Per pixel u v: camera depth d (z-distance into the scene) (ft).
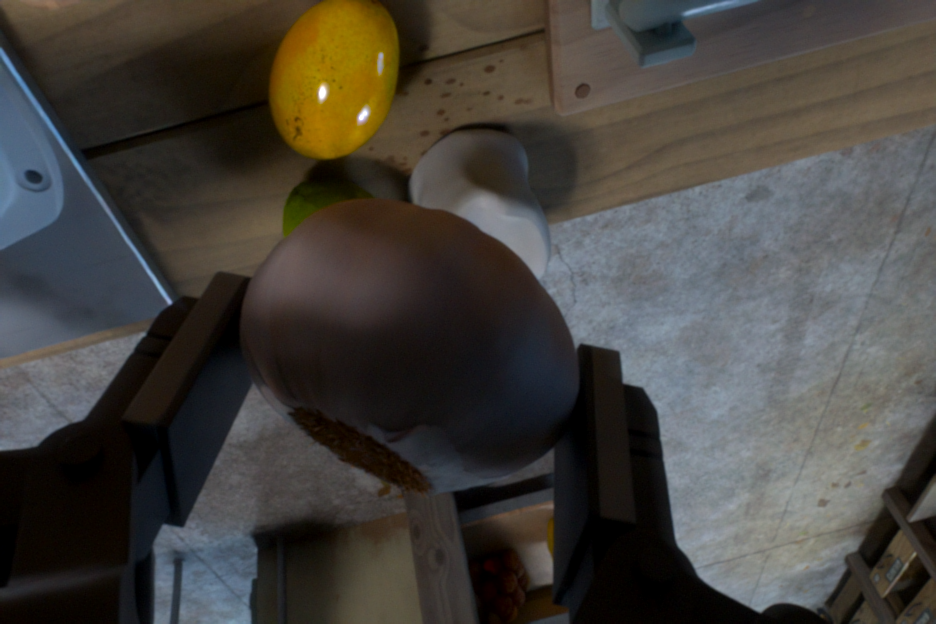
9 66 1.083
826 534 10.389
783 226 5.641
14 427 5.587
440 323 0.311
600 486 0.327
